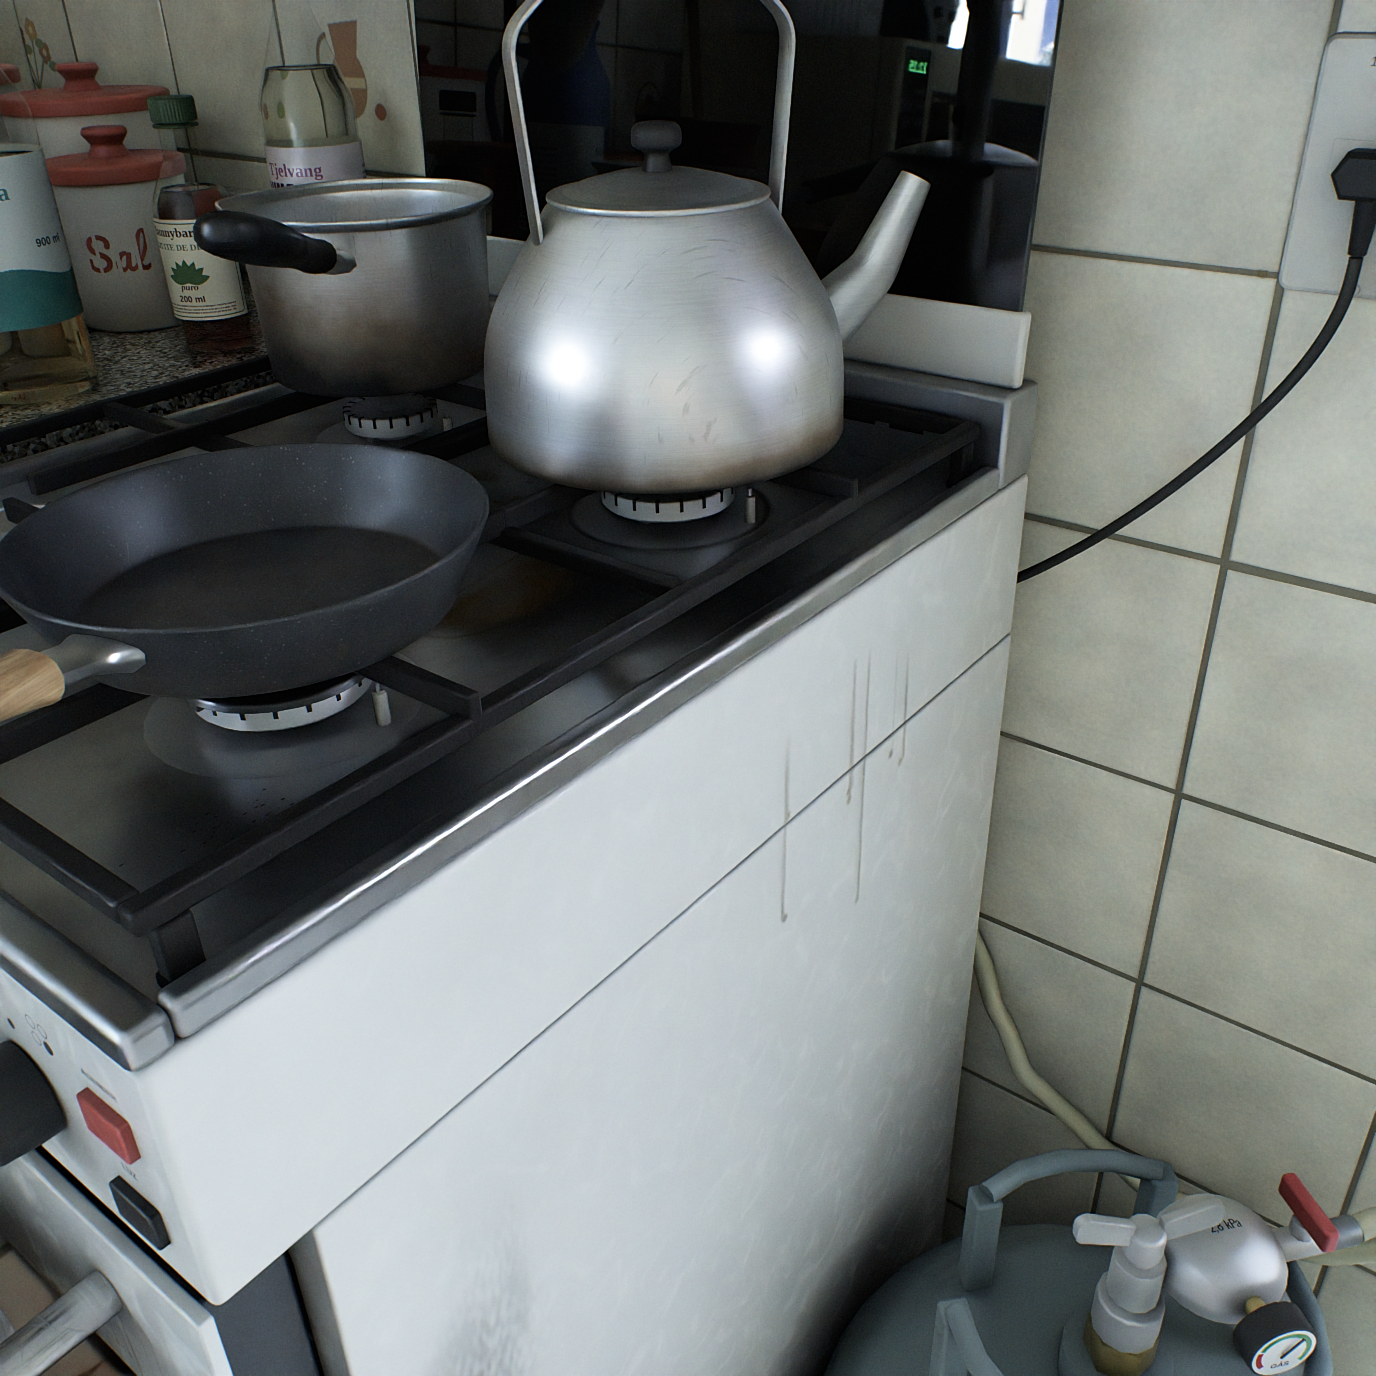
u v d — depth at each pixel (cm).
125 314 98.4
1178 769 81.5
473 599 60.2
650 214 56.7
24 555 48.0
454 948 44.9
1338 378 66.3
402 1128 45.5
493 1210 51.8
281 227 58.5
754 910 62.6
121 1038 34.9
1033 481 79.4
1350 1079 82.9
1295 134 63.0
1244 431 68.0
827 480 61.7
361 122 102.8
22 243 78.8
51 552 49.6
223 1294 40.7
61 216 95.5
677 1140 63.2
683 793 54.1
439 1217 49.0
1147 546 76.7
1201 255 68.0
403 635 45.8
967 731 78.5
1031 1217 107.1
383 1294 47.5
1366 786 74.3
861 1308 91.1
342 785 40.9
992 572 74.3
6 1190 50.7
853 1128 83.1
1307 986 82.1
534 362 58.7
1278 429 69.2
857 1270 92.5
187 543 54.7
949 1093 97.9
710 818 56.6
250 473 55.8
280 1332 45.8
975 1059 103.5
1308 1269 91.4
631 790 50.9
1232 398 70.0
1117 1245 70.1
